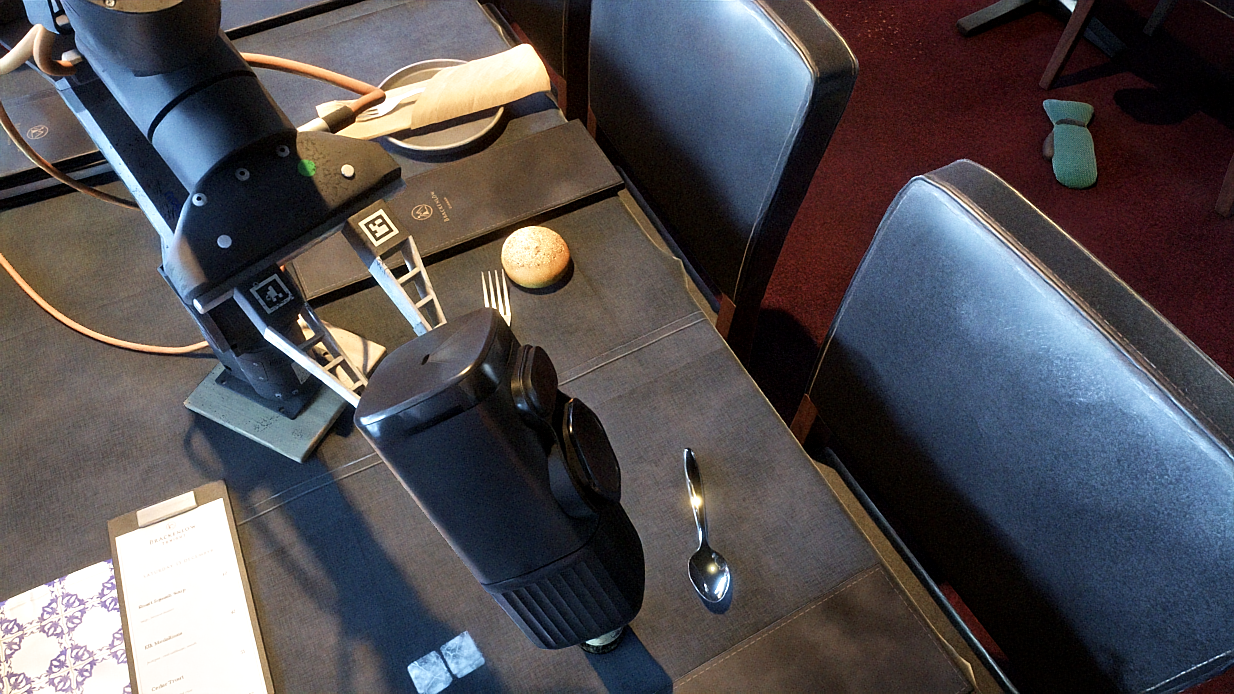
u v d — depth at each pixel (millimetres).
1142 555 689
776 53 896
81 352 884
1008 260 726
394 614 735
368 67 1135
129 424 838
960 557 887
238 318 730
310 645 720
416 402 344
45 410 846
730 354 883
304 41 1166
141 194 686
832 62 872
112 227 979
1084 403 694
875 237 851
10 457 818
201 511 782
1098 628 752
